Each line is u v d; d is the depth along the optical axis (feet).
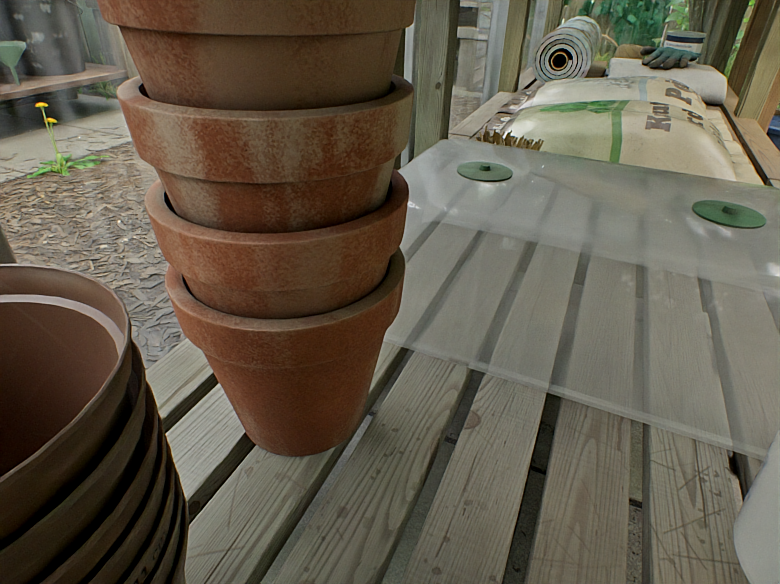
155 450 0.505
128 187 4.603
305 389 0.863
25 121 6.337
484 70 8.422
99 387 0.574
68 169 4.931
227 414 1.112
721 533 0.909
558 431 1.099
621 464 1.029
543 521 0.917
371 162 0.683
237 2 0.521
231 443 1.045
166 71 0.602
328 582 0.815
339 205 0.708
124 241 3.721
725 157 2.401
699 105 3.195
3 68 6.492
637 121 2.536
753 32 5.152
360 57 0.625
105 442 0.425
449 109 2.608
